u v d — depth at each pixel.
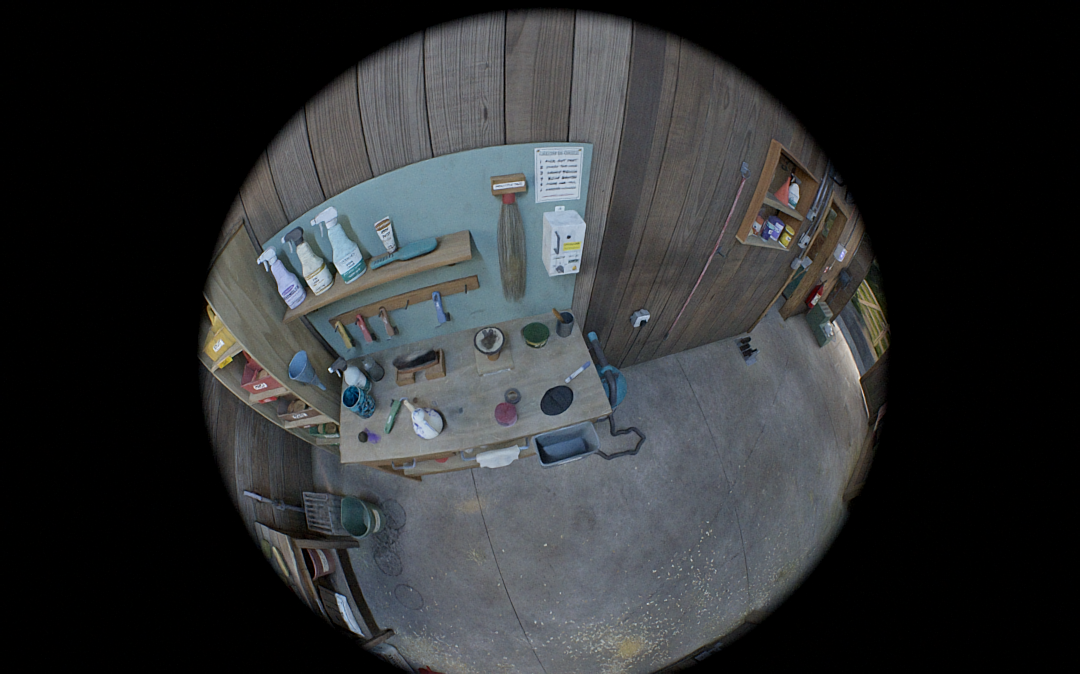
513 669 0.724
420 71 0.277
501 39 0.246
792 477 1.490
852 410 1.755
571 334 1.214
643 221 0.944
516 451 1.012
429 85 0.334
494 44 0.260
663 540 1.399
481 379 1.085
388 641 0.679
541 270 1.037
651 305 1.477
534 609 1.129
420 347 1.157
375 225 0.606
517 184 0.666
